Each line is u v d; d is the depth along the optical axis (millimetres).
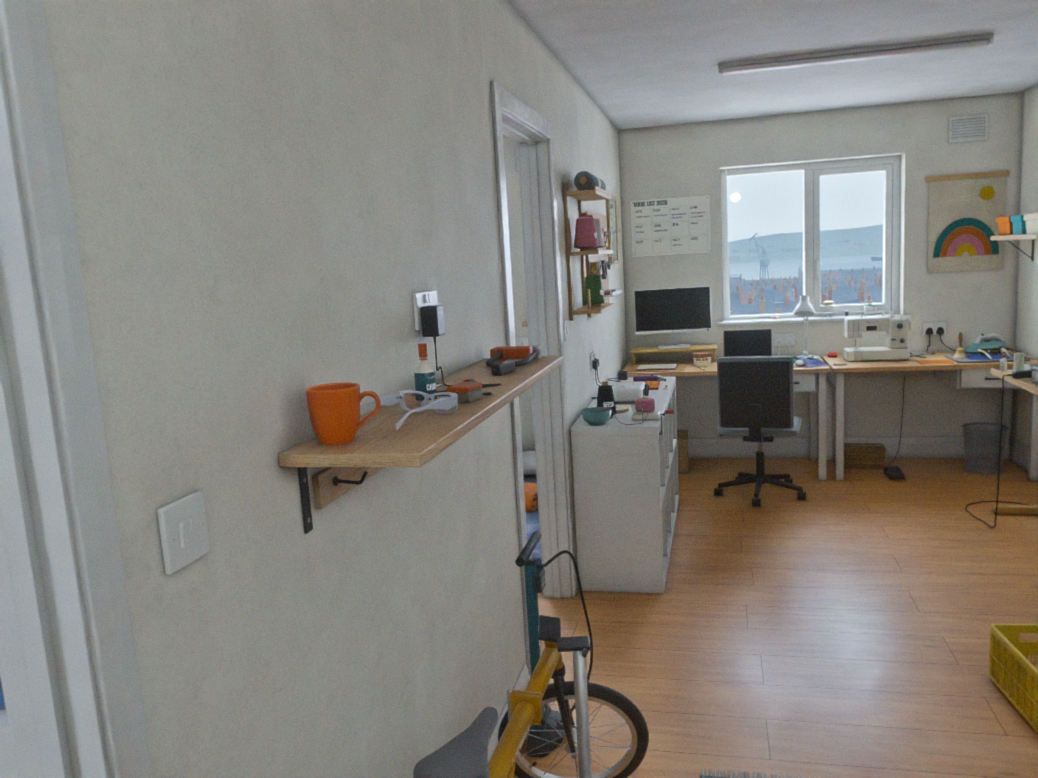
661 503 3764
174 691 1054
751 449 6024
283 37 1355
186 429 1089
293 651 1345
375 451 1286
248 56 1252
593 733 2671
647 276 6004
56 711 924
